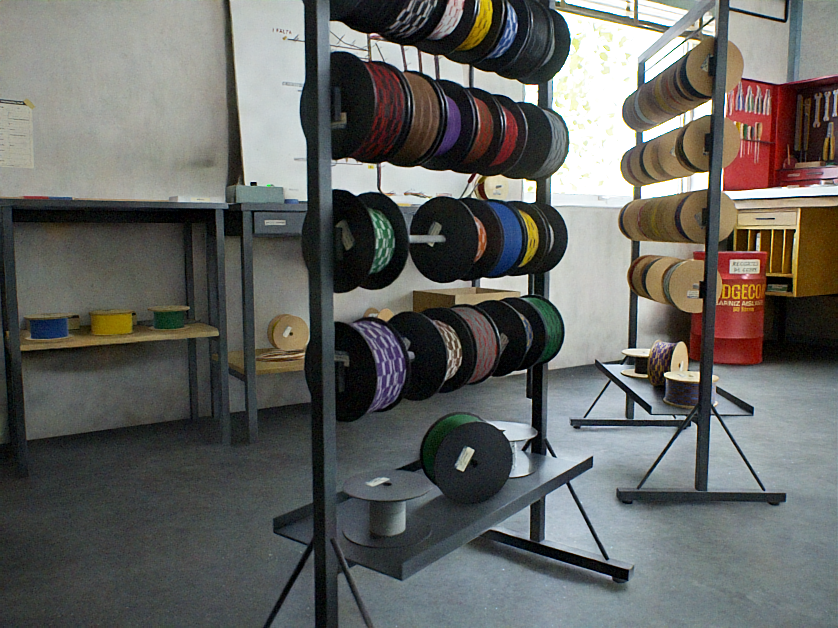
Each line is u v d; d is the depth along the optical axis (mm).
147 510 1822
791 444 2380
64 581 1453
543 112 1349
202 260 2686
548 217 1442
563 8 3472
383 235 1027
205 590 1416
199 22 2599
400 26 1057
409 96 1021
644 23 3769
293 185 2685
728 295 3762
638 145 2298
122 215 2483
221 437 2376
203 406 2741
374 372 1000
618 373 2387
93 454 2278
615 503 1866
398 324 1181
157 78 2542
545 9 1317
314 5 945
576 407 2880
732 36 4175
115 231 2517
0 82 2295
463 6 1135
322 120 965
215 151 2673
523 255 1306
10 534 1678
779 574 1481
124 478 2057
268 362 2511
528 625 1290
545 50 1322
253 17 2638
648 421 2559
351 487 1116
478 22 1173
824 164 4222
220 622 1300
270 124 2650
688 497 1852
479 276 1261
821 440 2425
